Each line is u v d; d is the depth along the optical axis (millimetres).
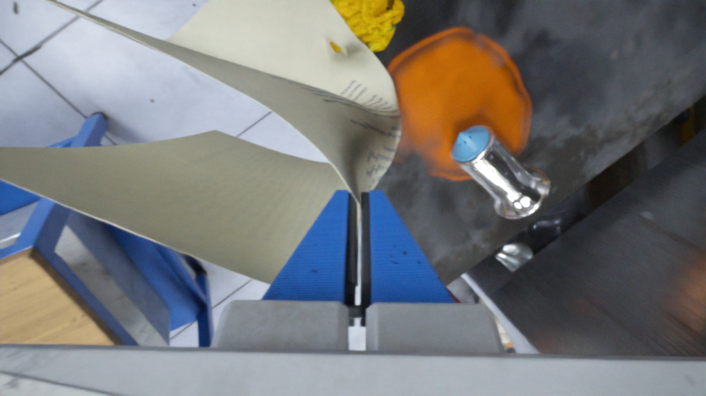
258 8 240
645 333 351
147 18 735
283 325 63
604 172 1078
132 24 732
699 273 361
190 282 862
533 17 313
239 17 242
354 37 248
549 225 1106
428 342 60
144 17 733
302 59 259
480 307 65
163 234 102
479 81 322
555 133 378
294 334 61
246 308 65
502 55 319
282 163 268
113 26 113
